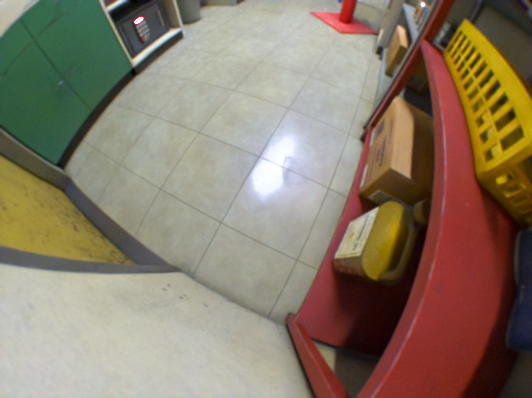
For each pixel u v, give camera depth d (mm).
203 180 776
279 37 1109
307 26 1187
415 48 363
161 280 456
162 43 1004
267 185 769
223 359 246
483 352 103
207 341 282
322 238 709
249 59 1014
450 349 116
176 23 1007
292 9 1321
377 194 570
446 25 314
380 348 478
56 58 420
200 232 715
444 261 149
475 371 94
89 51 578
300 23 1204
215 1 1346
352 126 861
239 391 177
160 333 228
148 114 893
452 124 205
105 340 138
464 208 166
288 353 373
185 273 670
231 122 860
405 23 735
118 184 774
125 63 852
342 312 525
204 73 978
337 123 863
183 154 813
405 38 675
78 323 128
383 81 828
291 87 932
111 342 143
